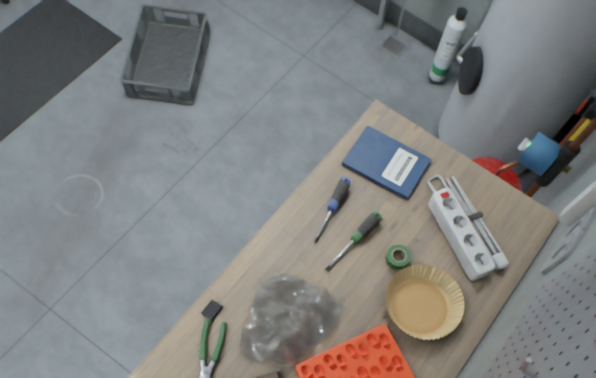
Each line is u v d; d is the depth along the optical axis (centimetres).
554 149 115.3
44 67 206.8
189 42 215.7
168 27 217.7
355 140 97.3
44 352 171.0
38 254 181.8
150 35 215.5
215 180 196.2
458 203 89.5
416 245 91.1
